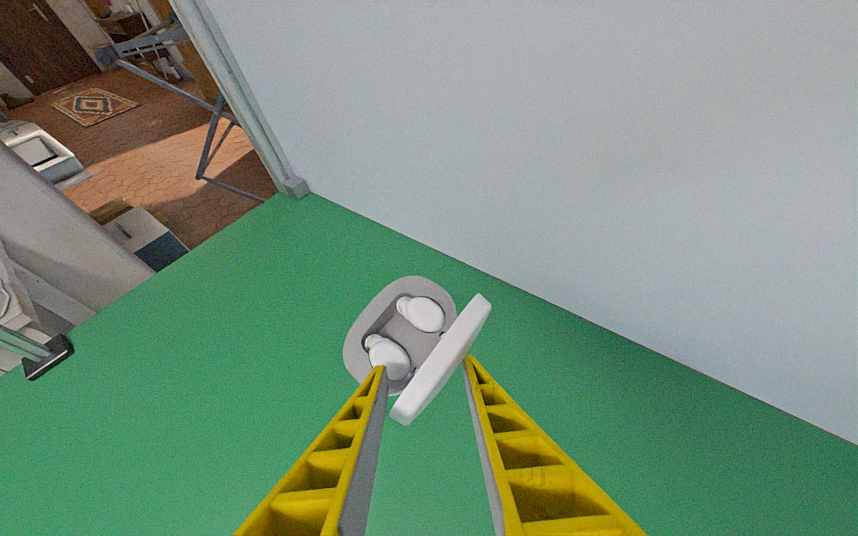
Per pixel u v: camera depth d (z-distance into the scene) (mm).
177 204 2523
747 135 226
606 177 308
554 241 401
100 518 384
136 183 2871
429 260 579
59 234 1189
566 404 390
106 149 3528
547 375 416
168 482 399
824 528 291
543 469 77
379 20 352
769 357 323
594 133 289
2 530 391
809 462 322
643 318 392
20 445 461
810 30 181
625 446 354
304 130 611
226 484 388
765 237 259
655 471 336
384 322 179
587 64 258
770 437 340
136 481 406
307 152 662
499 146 361
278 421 429
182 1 517
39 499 409
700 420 359
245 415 441
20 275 1082
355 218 691
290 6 423
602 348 428
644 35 226
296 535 78
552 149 324
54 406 495
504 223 436
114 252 1332
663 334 389
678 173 268
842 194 216
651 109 251
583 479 73
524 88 302
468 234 502
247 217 754
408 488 358
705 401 371
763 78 204
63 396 505
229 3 501
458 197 460
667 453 344
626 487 331
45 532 383
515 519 65
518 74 297
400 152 476
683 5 205
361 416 107
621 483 333
